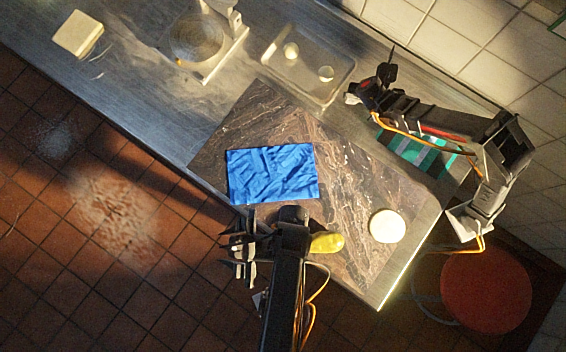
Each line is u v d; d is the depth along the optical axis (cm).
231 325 187.6
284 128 120.8
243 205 116.1
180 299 189.7
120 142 204.3
